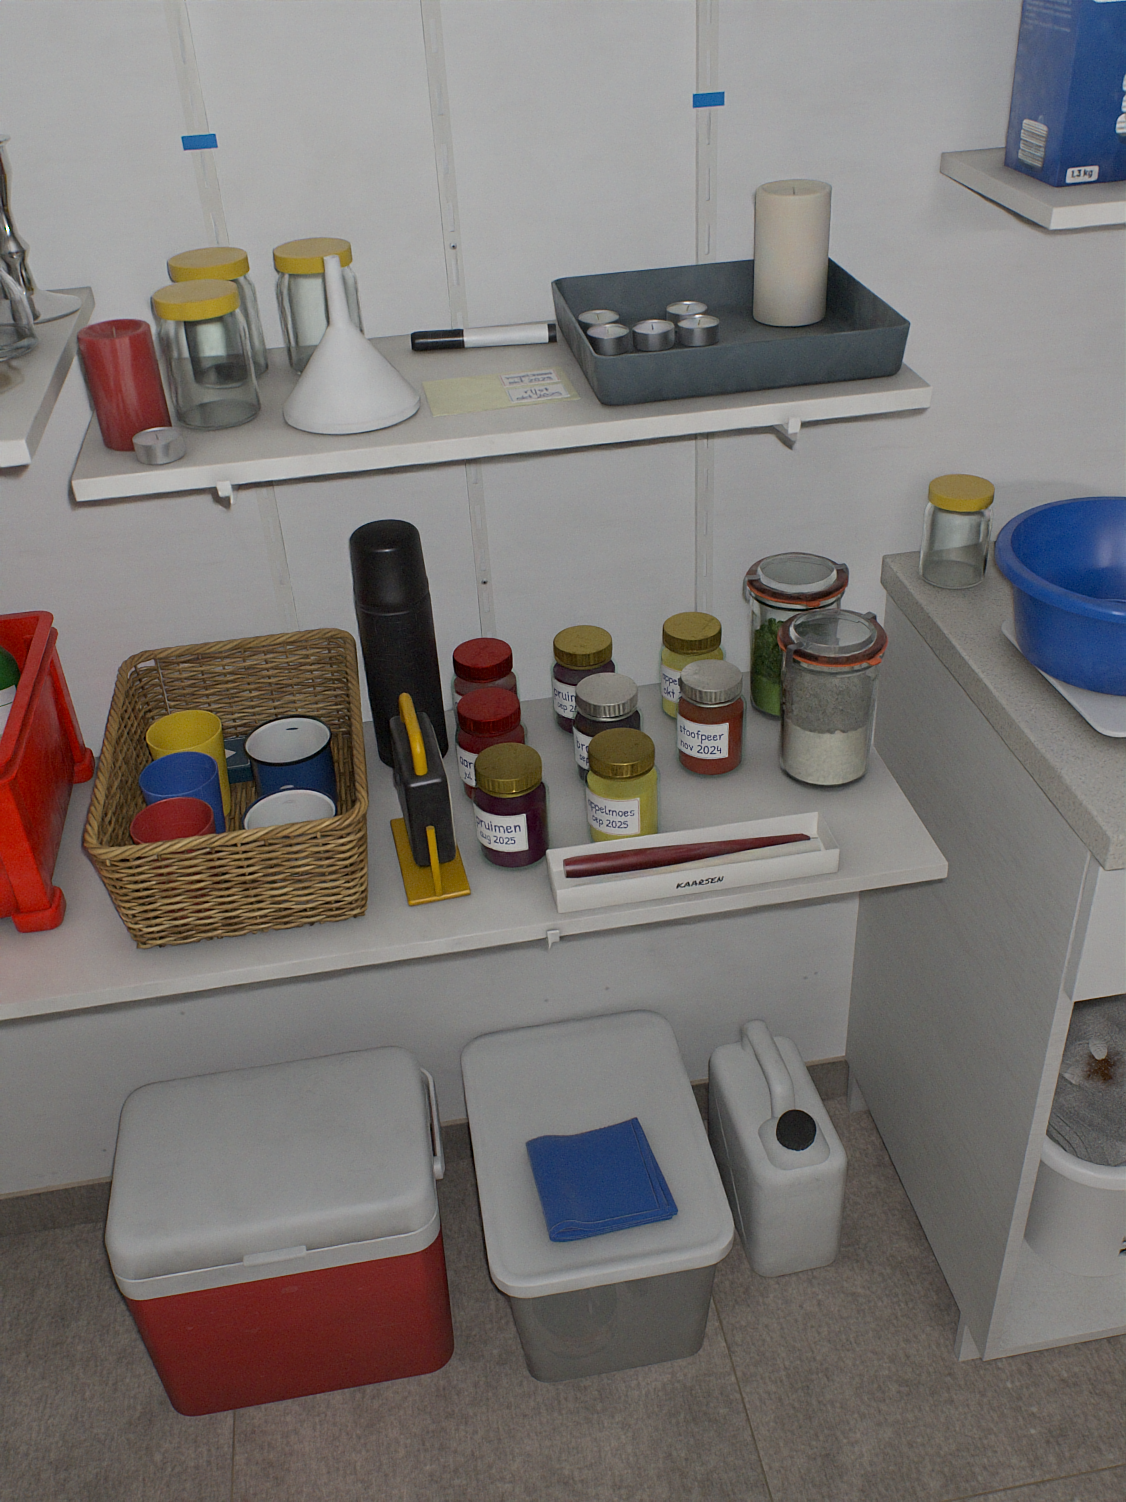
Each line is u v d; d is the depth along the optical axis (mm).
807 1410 1674
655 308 1334
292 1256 1541
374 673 1419
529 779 1282
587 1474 1623
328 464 1097
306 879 1239
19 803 1229
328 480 1417
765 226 1244
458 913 1284
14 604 1433
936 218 1374
